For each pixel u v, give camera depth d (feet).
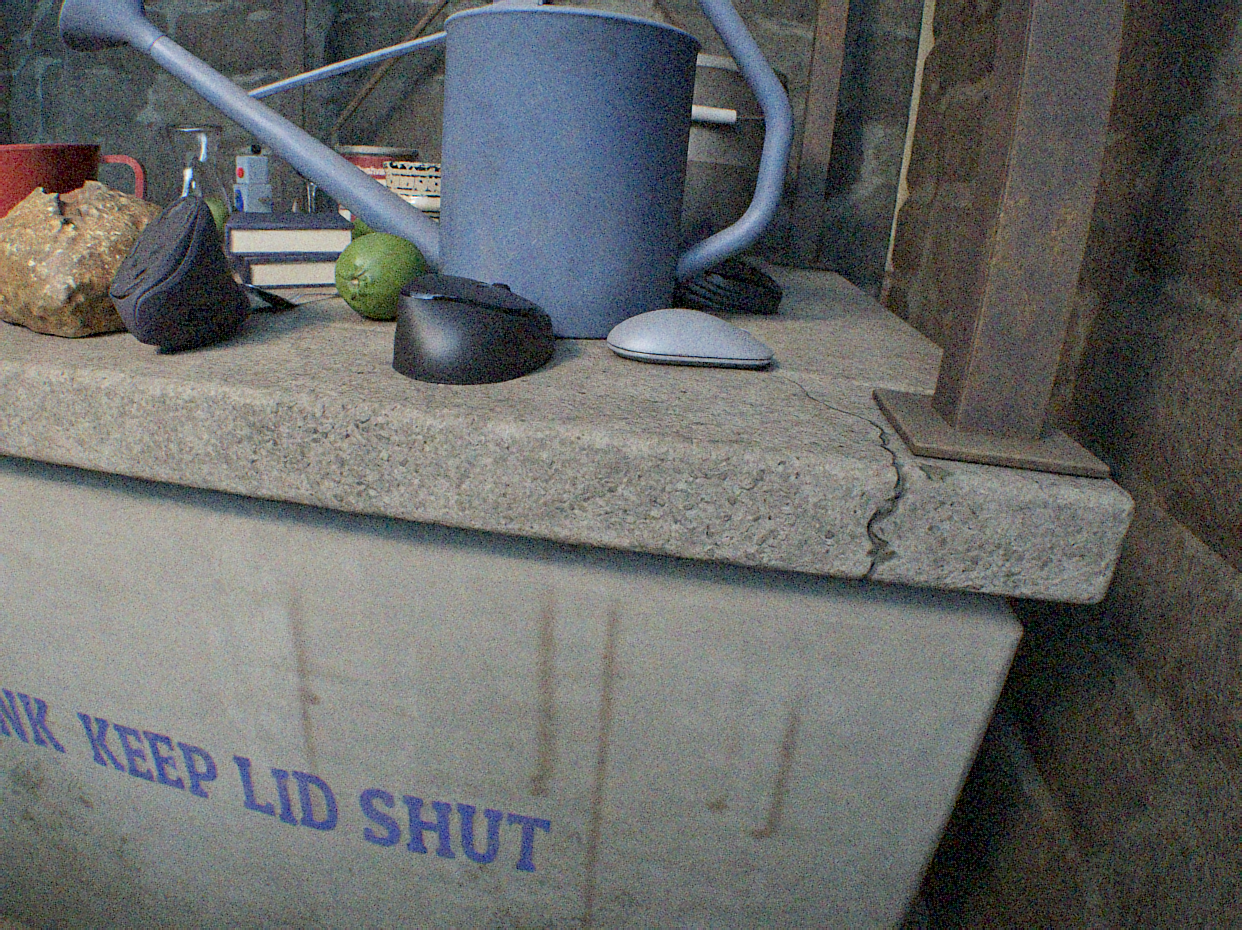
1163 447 1.529
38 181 1.615
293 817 1.543
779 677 1.264
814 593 1.235
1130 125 1.751
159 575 1.362
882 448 1.127
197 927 1.796
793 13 3.892
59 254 1.297
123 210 1.427
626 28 1.444
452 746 1.409
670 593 1.243
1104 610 1.683
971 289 1.155
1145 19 1.617
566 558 1.273
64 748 1.605
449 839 1.507
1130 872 1.409
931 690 1.239
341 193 1.759
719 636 1.249
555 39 1.427
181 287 1.248
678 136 1.641
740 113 2.607
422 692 1.371
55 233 1.318
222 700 1.454
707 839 1.417
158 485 1.349
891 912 1.442
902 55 3.869
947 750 1.279
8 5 4.266
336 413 1.123
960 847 2.341
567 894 1.524
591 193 1.547
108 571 1.379
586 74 1.455
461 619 1.301
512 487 1.127
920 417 1.230
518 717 1.362
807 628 1.224
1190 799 1.276
